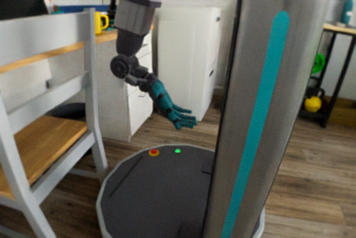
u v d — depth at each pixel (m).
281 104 0.317
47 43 0.459
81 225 0.895
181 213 0.697
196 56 1.493
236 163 0.393
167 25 1.456
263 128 0.344
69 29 0.522
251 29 0.285
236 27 0.300
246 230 0.468
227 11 1.945
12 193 0.485
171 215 0.689
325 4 0.245
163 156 0.957
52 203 0.983
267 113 0.331
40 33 0.429
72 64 1.291
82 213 0.950
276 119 0.330
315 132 1.704
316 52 0.286
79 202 1.004
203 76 1.542
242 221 0.457
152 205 0.720
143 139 1.511
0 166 0.564
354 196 1.084
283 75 0.298
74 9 1.270
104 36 0.924
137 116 1.490
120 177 0.830
